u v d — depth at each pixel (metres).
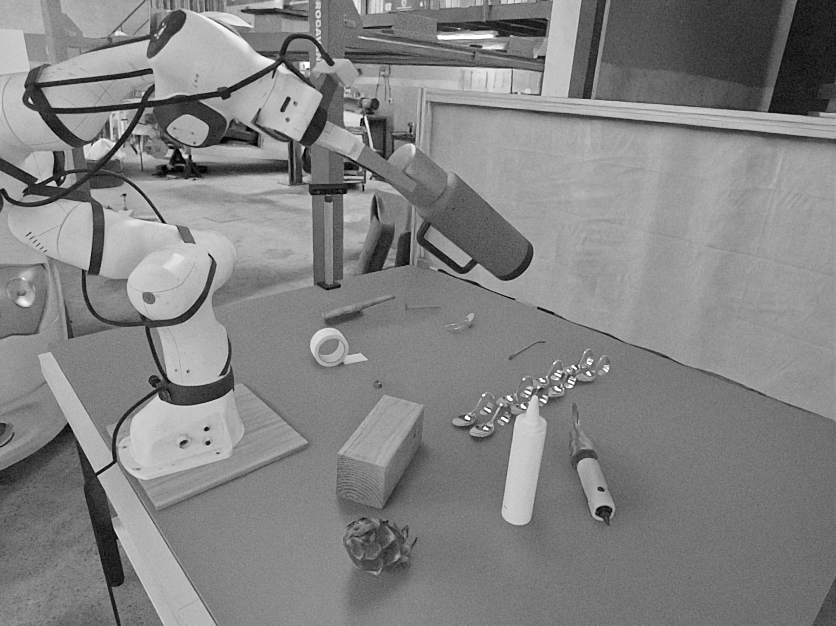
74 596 1.667
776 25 2.991
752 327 1.362
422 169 0.824
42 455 2.268
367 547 0.749
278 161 10.703
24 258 1.851
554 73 2.056
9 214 0.880
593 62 1.914
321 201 3.657
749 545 0.889
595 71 1.940
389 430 0.983
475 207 0.886
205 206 6.728
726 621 0.754
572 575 0.816
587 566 0.834
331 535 0.864
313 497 0.941
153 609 1.645
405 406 1.060
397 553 0.778
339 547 0.842
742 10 2.621
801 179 1.213
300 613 0.732
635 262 1.543
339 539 0.857
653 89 2.258
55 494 2.065
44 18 5.480
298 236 5.673
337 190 1.781
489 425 1.155
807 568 0.849
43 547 1.831
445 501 0.950
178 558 0.804
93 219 0.876
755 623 0.753
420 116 1.970
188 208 6.582
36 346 1.825
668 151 1.407
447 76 9.886
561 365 1.382
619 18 1.930
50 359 1.333
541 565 0.831
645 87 2.208
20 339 1.762
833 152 1.156
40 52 12.838
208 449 1.008
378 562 0.759
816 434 1.207
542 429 0.840
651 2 2.040
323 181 3.592
